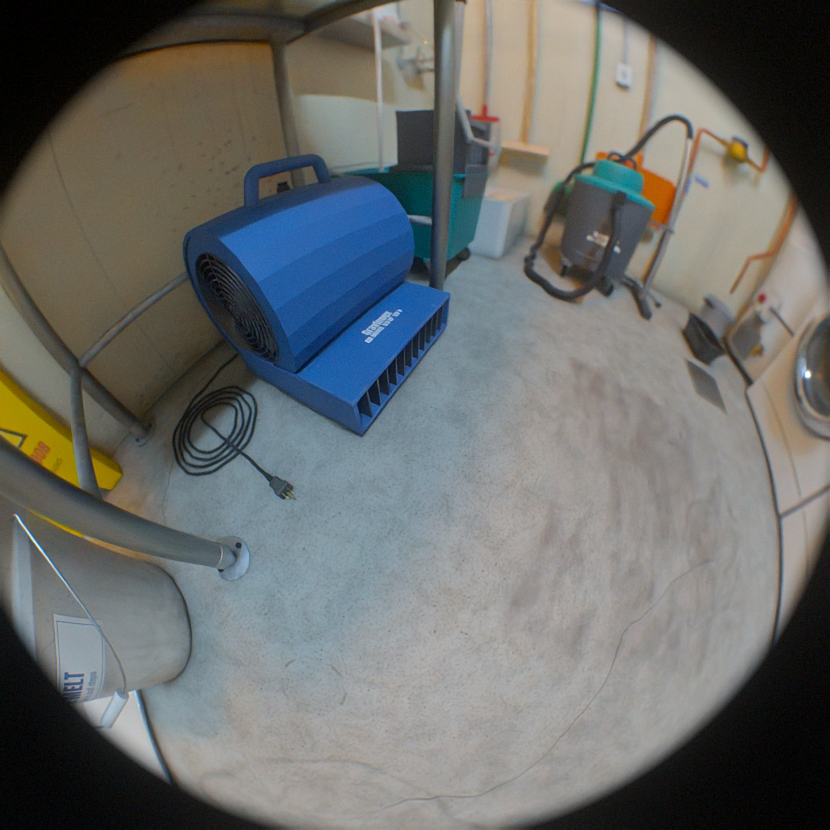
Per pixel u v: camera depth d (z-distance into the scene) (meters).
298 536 0.367
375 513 0.392
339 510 0.395
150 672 0.124
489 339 0.640
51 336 0.198
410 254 0.531
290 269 0.309
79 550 0.136
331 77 0.425
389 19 0.245
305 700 0.202
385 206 0.430
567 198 0.936
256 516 0.384
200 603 0.278
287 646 0.256
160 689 0.147
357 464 0.445
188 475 0.424
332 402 0.420
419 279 0.847
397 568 0.338
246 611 0.283
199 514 0.377
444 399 0.526
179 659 0.186
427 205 0.596
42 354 0.215
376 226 0.415
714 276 0.659
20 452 0.055
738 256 0.474
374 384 0.442
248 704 0.180
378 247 0.430
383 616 0.294
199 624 0.254
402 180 0.562
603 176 0.531
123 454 0.444
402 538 0.367
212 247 0.278
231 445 0.453
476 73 0.621
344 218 0.366
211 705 0.161
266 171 0.278
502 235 0.886
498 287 0.816
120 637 0.113
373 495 0.411
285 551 0.351
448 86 0.244
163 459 0.443
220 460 0.443
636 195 0.479
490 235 0.906
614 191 0.506
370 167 0.842
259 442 0.474
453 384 0.550
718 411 0.463
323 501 0.404
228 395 0.552
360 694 0.216
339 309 0.417
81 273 0.249
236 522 0.374
